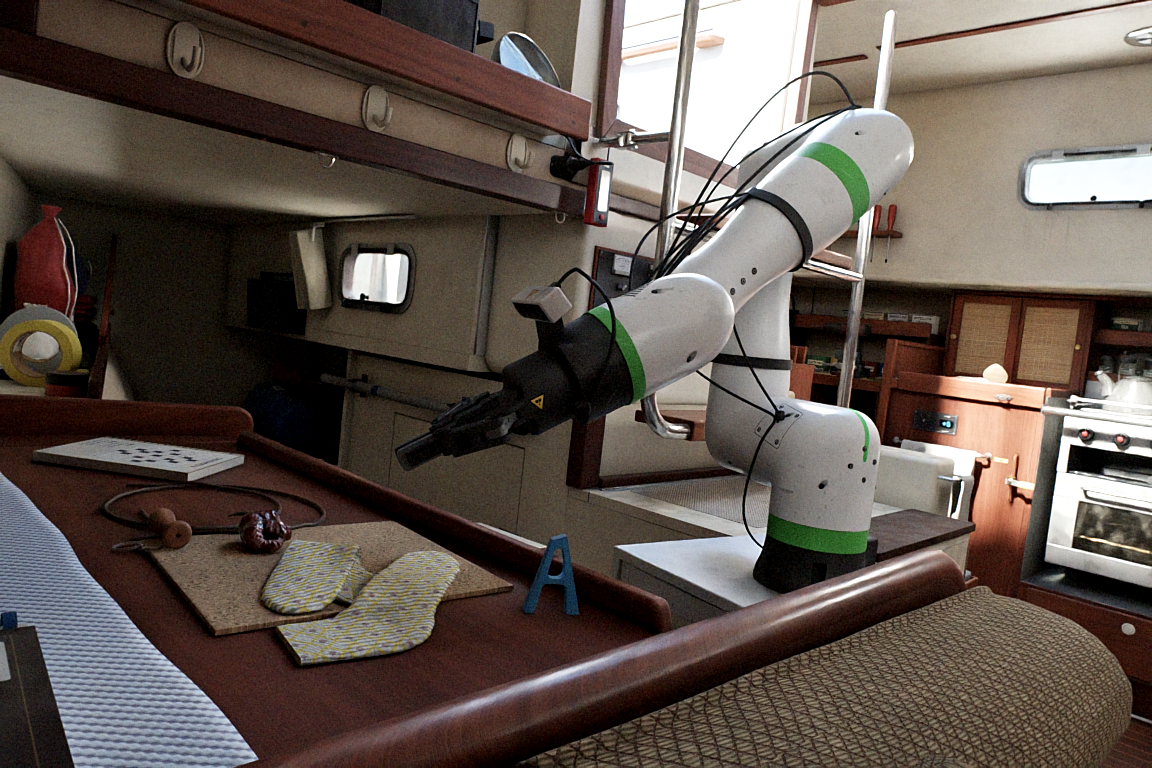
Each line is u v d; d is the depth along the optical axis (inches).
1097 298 111.17
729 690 15.86
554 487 70.21
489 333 75.23
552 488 70.38
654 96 103.12
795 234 38.20
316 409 112.76
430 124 54.79
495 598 25.85
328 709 17.53
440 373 82.73
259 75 46.13
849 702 16.83
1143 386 97.43
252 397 107.90
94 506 30.90
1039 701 20.51
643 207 70.63
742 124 93.46
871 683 17.96
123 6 40.77
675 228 59.47
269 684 18.35
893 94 115.78
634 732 13.70
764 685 16.65
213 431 48.77
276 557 26.84
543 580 24.88
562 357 29.80
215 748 15.35
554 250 69.40
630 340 29.93
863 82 112.26
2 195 71.60
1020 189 105.96
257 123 45.85
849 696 17.08
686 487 73.79
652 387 30.96
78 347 54.74
